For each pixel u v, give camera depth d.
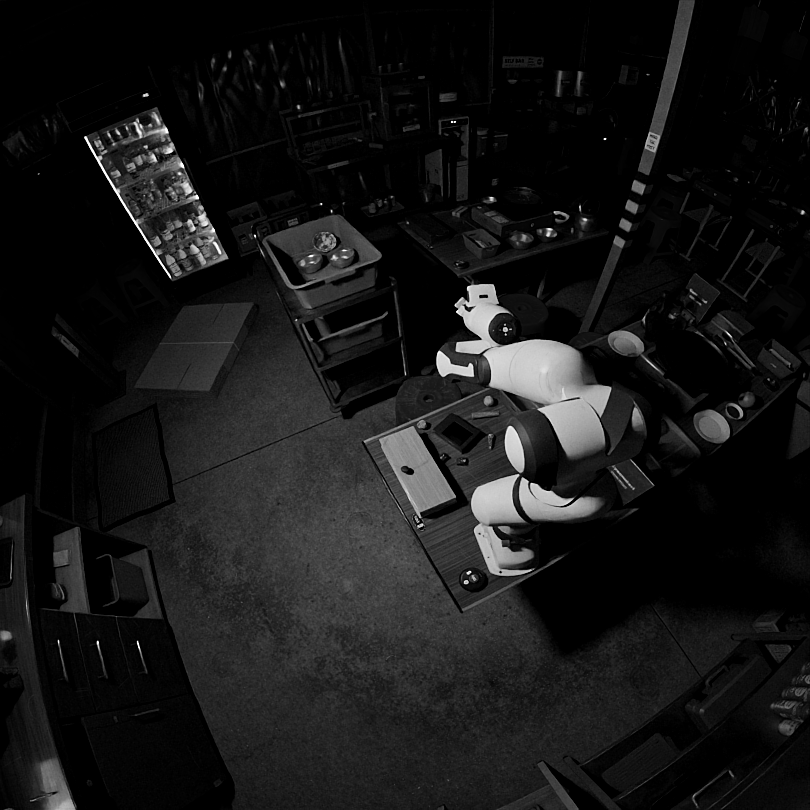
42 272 2.468
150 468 2.062
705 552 1.521
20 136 1.663
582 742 1.107
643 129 3.969
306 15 1.921
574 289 2.692
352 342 1.737
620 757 0.955
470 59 2.667
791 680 0.759
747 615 1.294
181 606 1.585
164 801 0.698
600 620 1.423
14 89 1.388
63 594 1.075
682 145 4.460
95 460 2.116
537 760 1.087
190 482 2.000
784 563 1.395
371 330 1.720
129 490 1.980
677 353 1.189
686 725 0.977
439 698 1.302
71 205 2.297
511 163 2.730
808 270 2.792
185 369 2.385
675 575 1.485
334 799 1.034
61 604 1.075
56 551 1.209
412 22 2.220
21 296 2.108
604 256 2.935
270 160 2.843
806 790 0.359
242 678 1.379
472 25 2.368
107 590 1.496
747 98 4.290
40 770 0.490
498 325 0.742
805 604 1.172
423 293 2.528
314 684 1.364
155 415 2.291
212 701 1.307
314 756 1.161
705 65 3.242
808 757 0.416
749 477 1.707
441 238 1.894
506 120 2.449
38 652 0.723
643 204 1.315
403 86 2.356
